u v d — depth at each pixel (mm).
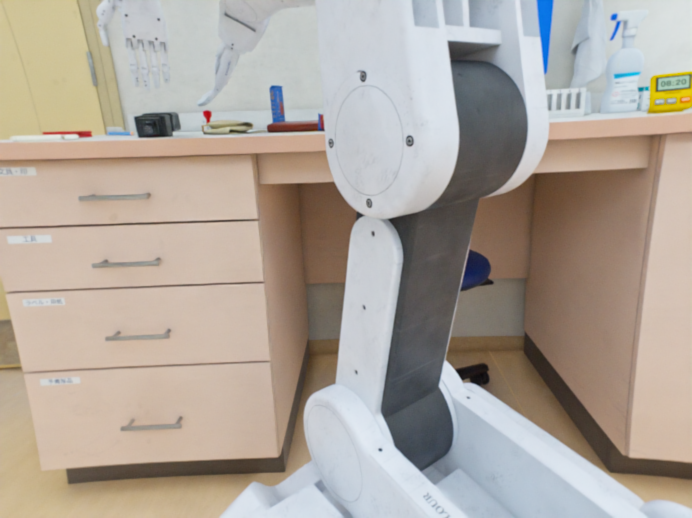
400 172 432
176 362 1075
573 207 1308
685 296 1005
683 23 1491
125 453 1139
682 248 979
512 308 1741
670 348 1035
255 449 1130
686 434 1086
